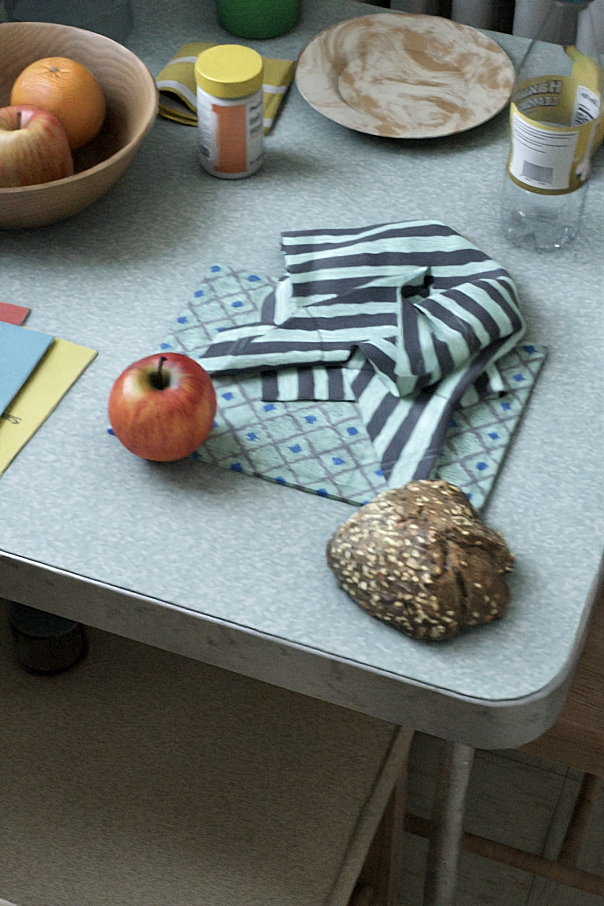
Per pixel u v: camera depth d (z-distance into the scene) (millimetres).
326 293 1246
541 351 1222
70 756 1302
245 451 1150
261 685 1344
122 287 1273
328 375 1199
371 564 1045
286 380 1194
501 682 1023
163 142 1401
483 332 1191
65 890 1226
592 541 1102
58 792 1285
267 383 1192
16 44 1390
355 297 1237
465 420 1172
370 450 1152
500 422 1171
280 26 1502
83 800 1280
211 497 1126
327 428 1166
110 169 1266
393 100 1438
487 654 1038
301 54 1462
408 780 1848
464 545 1054
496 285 1226
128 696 1331
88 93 1324
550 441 1165
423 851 1787
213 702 1333
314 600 1066
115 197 1349
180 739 1310
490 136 1412
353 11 1544
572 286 1279
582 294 1273
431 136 1379
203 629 1066
